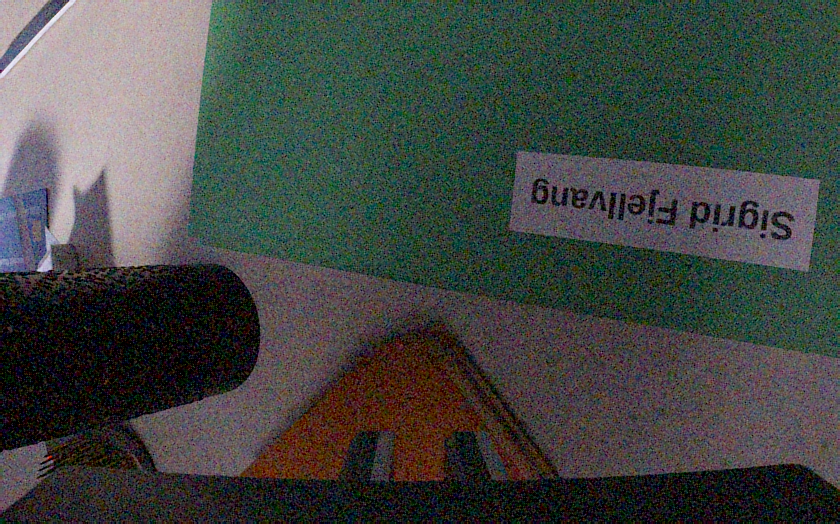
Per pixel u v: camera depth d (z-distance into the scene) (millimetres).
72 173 366
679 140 192
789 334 178
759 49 178
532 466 214
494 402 227
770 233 180
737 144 183
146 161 329
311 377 278
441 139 233
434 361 222
